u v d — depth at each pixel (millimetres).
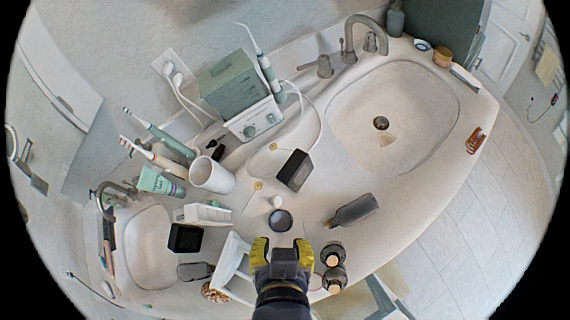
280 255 115
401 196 258
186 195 388
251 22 374
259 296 86
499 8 358
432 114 459
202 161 336
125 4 188
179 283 240
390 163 443
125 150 405
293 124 423
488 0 224
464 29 275
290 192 330
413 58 447
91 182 365
